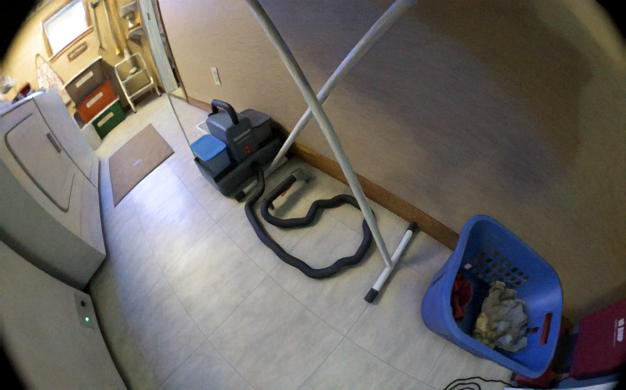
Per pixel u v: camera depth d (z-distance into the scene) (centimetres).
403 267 60.6
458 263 35.6
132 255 61.3
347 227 69.8
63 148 47.2
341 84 50.3
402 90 40.6
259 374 42.0
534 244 35.4
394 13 18.1
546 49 10.7
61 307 21.6
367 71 42.5
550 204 26.8
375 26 21.4
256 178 80.8
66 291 28.8
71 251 37.8
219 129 64.7
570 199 21.1
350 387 39.9
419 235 67.0
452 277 34.0
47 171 27.9
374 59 38.9
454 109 34.9
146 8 79.0
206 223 71.2
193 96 126.0
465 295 47.3
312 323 51.6
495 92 25.4
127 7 64.7
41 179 22.8
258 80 70.0
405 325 49.7
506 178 34.6
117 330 41.3
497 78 23.1
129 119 150.0
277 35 27.0
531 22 9.5
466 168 42.1
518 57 16.8
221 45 65.5
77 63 66.2
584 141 13.0
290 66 30.4
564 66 9.5
